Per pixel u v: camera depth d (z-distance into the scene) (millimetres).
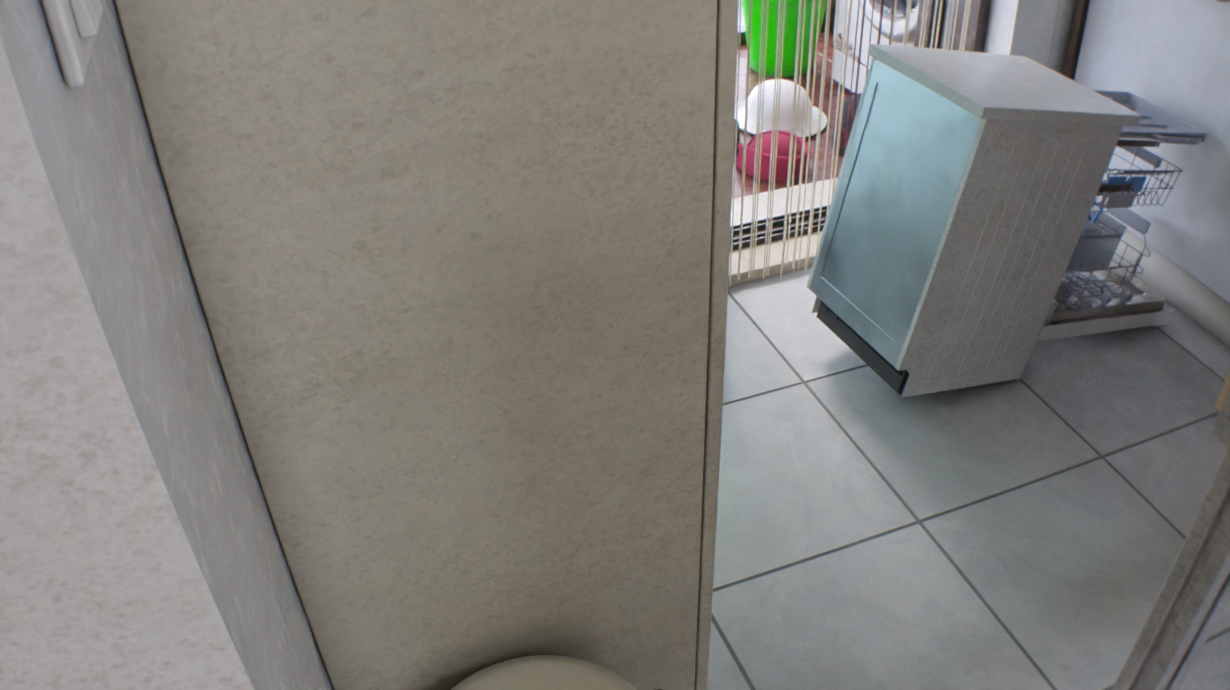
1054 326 1901
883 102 1729
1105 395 1910
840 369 2003
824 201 2477
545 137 739
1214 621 778
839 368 2006
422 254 760
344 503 871
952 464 1779
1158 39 1927
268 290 731
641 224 813
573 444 925
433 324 799
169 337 536
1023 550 1613
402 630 990
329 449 833
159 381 472
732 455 1820
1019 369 1930
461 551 954
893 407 1907
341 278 747
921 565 1600
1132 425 1839
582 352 867
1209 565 731
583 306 840
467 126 713
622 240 815
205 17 607
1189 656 803
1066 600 1526
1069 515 1668
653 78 742
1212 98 1838
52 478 400
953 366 1832
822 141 2808
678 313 879
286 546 876
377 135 693
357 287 756
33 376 372
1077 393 1918
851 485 1749
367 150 697
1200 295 2060
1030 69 1796
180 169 656
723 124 788
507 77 702
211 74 628
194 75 625
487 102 708
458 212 750
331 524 880
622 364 890
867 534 1658
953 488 1732
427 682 1050
